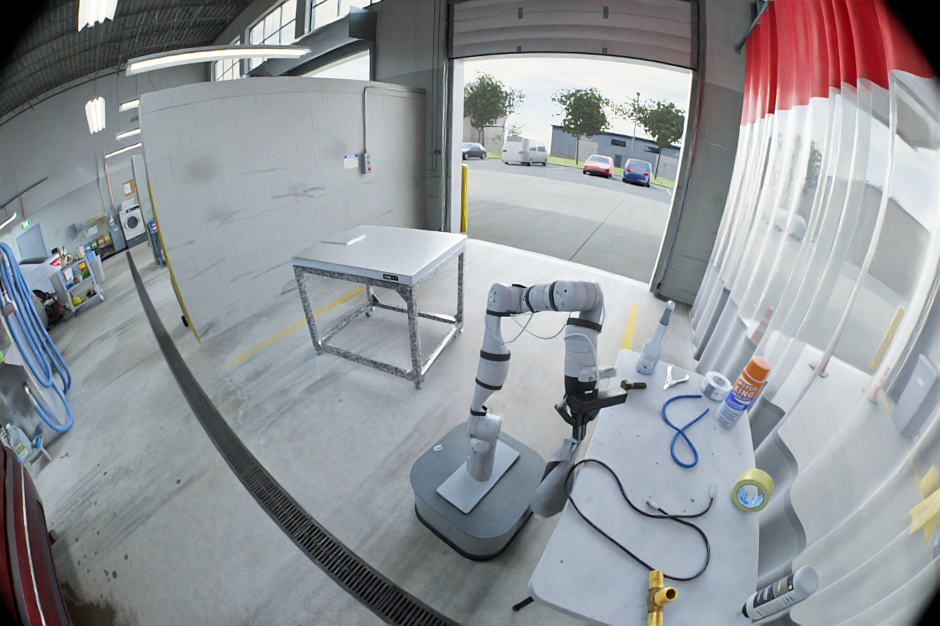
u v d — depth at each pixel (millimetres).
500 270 3612
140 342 2200
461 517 1011
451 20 2708
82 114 2752
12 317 649
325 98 2423
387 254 1757
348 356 2051
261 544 1047
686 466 681
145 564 740
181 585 747
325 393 1895
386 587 996
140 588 624
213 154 1783
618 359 1082
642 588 447
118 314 2659
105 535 734
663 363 1064
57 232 3504
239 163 2021
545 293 706
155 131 1268
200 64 5366
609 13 1934
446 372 2117
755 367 673
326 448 1550
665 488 642
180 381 1841
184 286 1966
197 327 2170
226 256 2242
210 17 3195
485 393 950
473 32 2708
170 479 1185
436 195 4267
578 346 625
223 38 4705
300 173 2588
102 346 2077
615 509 612
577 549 540
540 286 740
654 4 1636
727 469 658
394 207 3906
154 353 2081
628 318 2804
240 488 1262
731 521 528
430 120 3700
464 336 2476
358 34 3054
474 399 970
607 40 2136
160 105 1195
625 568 491
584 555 528
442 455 1236
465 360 2230
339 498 1315
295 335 2415
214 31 4374
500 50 2718
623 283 3497
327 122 2579
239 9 3630
